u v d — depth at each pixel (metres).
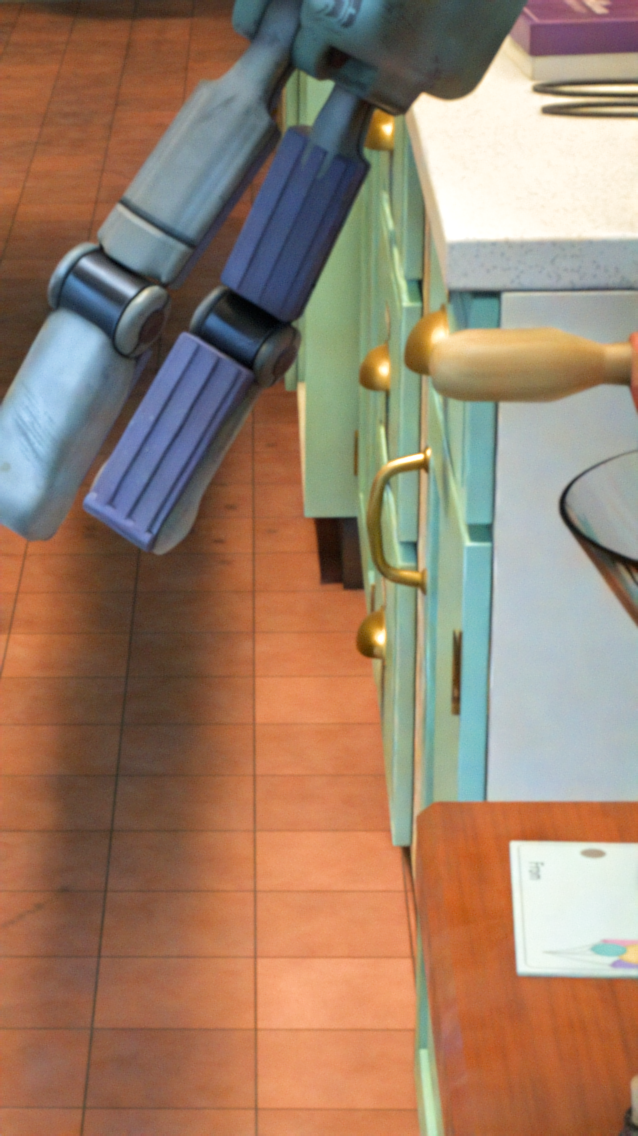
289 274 0.538
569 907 1.026
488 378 1.417
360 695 3.687
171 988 3.000
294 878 3.222
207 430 0.545
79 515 4.344
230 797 3.420
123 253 0.496
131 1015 2.951
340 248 3.847
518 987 0.978
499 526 1.973
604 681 2.008
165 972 3.032
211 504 4.371
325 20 0.484
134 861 3.273
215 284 5.519
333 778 3.460
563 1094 0.914
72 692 3.724
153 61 7.551
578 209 1.959
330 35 0.486
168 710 3.662
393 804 2.969
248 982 3.007
